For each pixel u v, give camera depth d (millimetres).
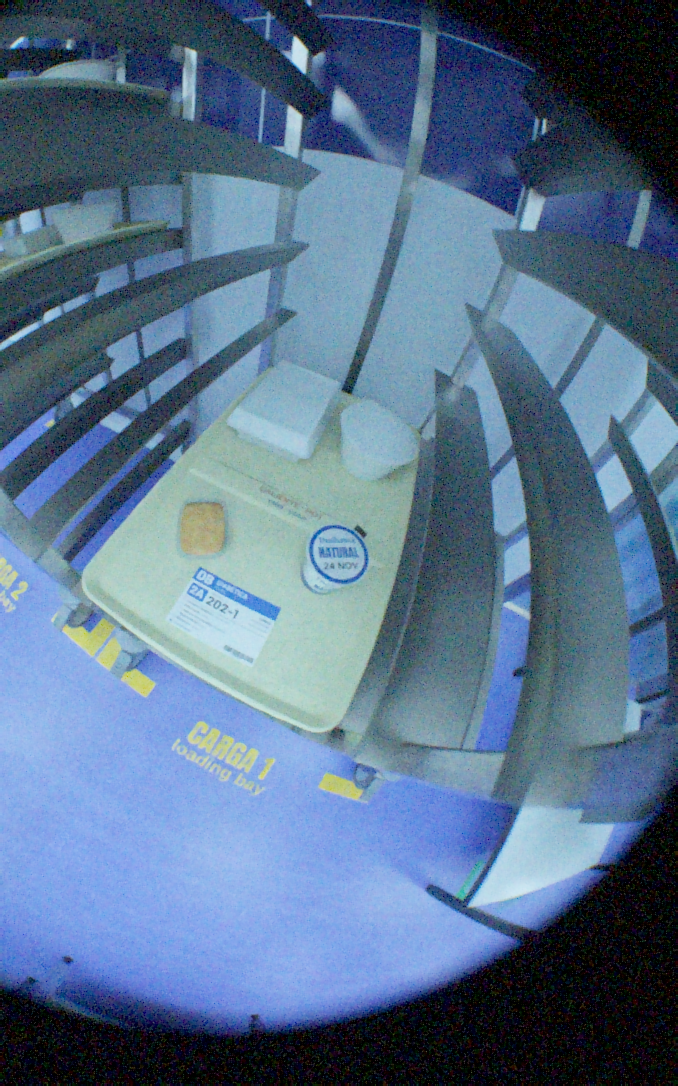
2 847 317
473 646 173
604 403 243
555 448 116
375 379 564
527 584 608
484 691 347
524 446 129
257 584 340
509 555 613
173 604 323
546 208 127
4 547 919
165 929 220
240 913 279
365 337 453
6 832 361
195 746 624
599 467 269
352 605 326
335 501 411
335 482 430
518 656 699
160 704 687
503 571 487
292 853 420
